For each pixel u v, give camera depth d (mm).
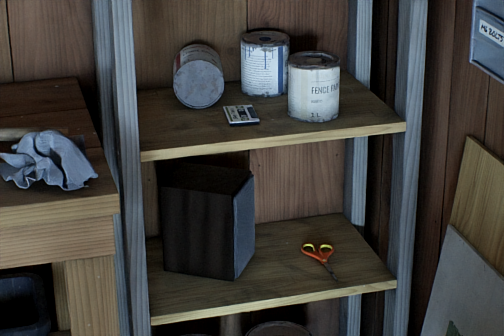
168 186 2246
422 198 2243
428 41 2113
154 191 2448
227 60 2367
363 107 2213
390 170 2411
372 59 2436
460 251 1969
